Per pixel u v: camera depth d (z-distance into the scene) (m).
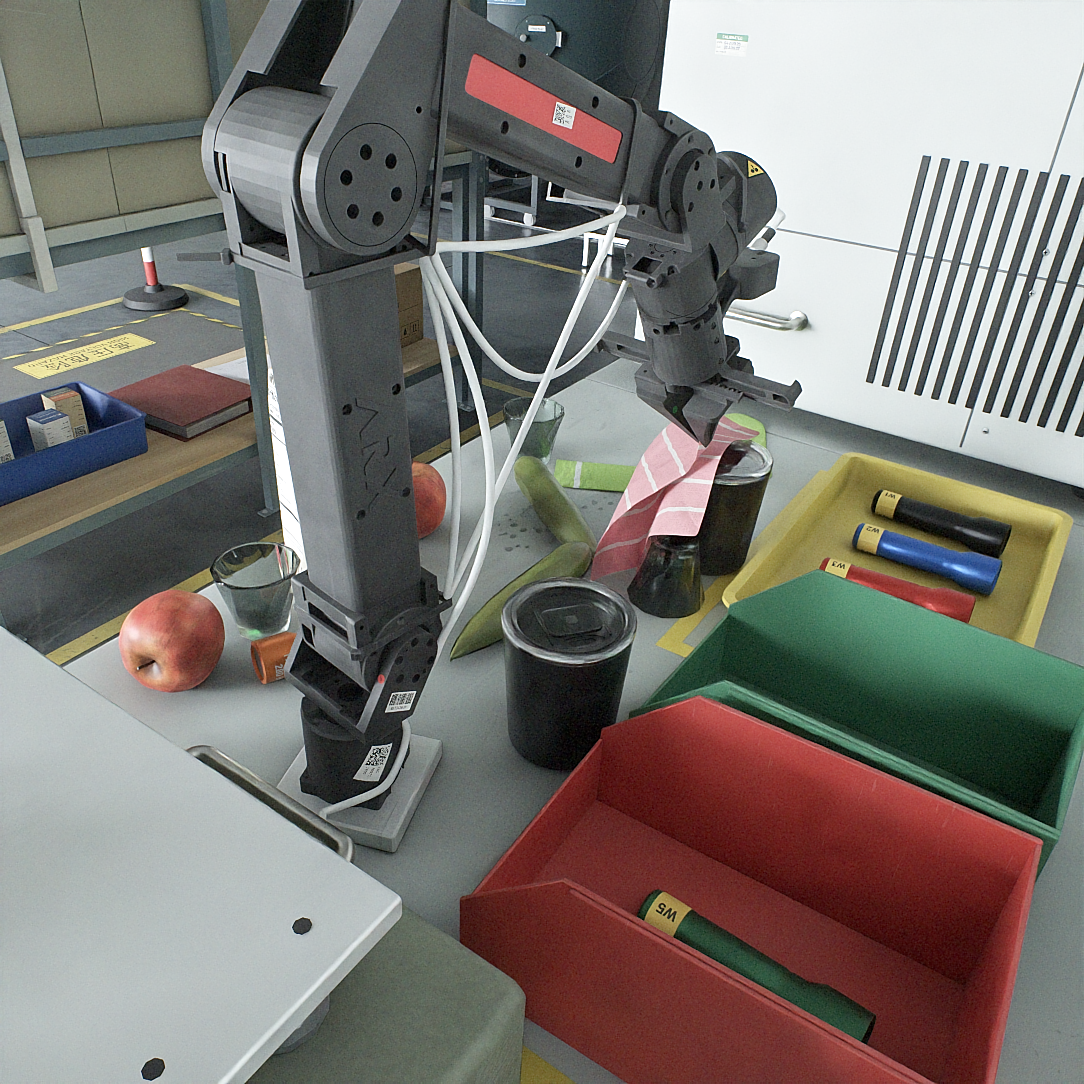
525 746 0.617
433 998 0.356
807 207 0.994
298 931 0.316
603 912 0.396
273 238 0.418
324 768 0.554
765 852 0.537
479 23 0.405
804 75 0.941
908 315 0.982
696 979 0.385
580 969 0.429
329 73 0.365
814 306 1.035
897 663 0.622
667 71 1.018
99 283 3.983
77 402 2.243
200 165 1.942
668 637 0.752
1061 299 0.893
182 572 2.180
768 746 0.501
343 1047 0.338
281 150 0.366
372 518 0.477
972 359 0.964
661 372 0.683
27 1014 0.288
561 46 4.541
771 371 1.097
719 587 0.817
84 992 0.295
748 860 0.547
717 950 0.481
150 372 3.171
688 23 0.984
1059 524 0.869
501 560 0.838
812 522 0.891
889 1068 0.344
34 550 1.953
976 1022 0.411
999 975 0.398
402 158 0.383
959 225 0.918
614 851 0.563
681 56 1.003
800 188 0.990
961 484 0.920
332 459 0.448
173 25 1.792
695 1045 0.405
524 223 5.243
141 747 0.385
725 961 0.478
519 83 0.436
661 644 0.744
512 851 0.496
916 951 0.507
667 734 0.538
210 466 2.274
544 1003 0.459
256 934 0.315
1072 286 0.883
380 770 0.561
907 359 1.000
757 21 0.945
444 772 0.617
